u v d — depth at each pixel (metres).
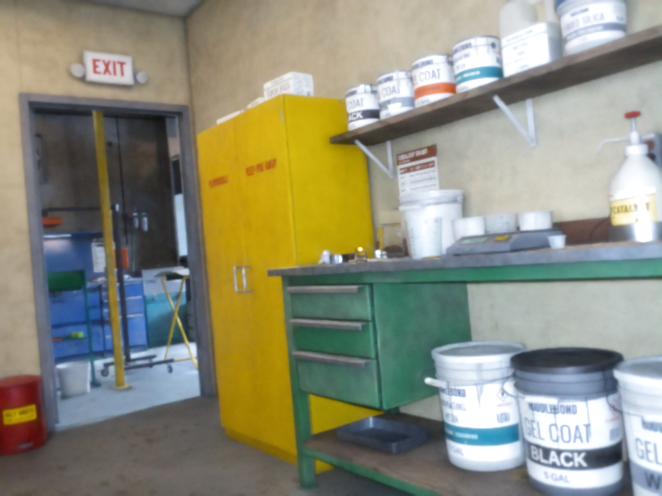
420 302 2.185
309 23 3.211
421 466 2.048
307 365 2.378
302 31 3.266
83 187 7.595
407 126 2.487
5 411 3.294
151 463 2.958
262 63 3.609
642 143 1.821
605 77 1.953
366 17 2.851
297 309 2.408
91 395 4.769
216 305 3.245
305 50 3.255
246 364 3.022
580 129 2.035
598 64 1.799
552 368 1.668
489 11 2.295
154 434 3.480
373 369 2.060
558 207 2.121
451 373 1.982
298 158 2.660
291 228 2.621
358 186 2.854
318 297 2.288
